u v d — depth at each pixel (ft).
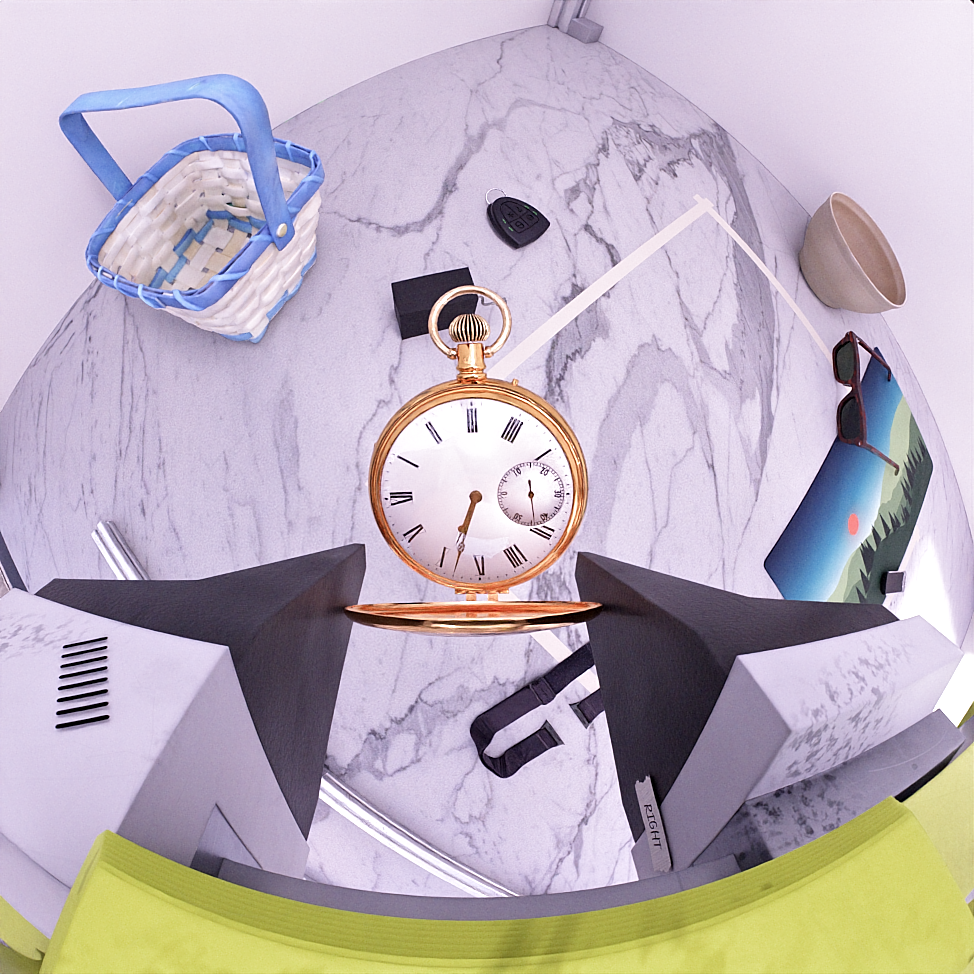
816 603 0.168
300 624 0.177
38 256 0.732
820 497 1.288
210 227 1.084
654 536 1.204
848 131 0.884
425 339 1.166
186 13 0.432
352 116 1.193
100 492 1.021
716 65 1.103
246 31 0.650
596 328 1.226
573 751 1.137
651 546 1.201
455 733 1.105
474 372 0.297
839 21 0.423
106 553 0.953
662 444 1.225
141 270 0.922
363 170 1.181
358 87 1.206
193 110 0.812
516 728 1.124
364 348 1.145
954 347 1.116
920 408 1.452
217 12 0.504
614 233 1.262
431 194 1.200
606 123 1.312
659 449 1.223
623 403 1.219
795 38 0.674
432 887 1.051
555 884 1.096
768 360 1.304
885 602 1.330
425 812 1.075
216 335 1.097
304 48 0.872
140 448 1.049
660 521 1.209
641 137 1.327
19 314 0.805
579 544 1.177
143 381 1.060
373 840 1.048
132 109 0.620
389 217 1.179
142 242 0.879
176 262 1.043
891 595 1.339
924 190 0.762
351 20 0.855
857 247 1.245
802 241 1.398
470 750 1.105
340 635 0.244
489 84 1.269
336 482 1.115
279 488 1.096
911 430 1.412
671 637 0.165
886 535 1.338
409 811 1.070
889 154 0.793
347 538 1.109
